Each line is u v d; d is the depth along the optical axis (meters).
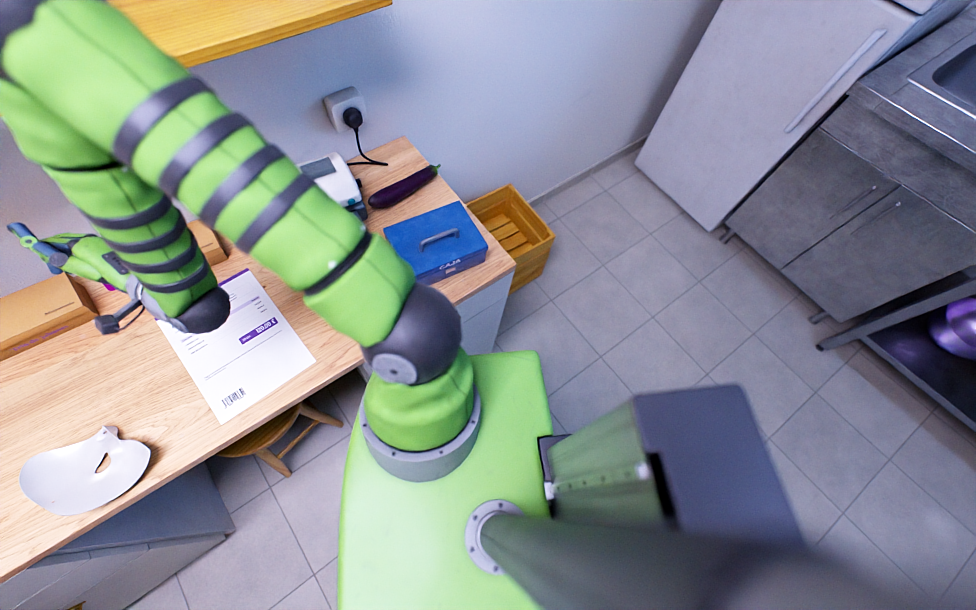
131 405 0.857
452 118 1.326
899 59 1.401
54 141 0.385
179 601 1.372
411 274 0.476
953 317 1.781
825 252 1.748
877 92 1.324
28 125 0.375
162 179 0.361
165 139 0.347
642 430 0.333
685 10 1.662
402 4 0.954
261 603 1.383
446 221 1.024
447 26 1.065
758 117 1.678
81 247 0.626
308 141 1.074
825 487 1.688
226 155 0.364
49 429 0.829
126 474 0.799
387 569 0.556
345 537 0.567
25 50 0.314
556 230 2.120
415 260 0.971
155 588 1.382
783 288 2.082
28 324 0.857
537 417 0.657
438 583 0.554
